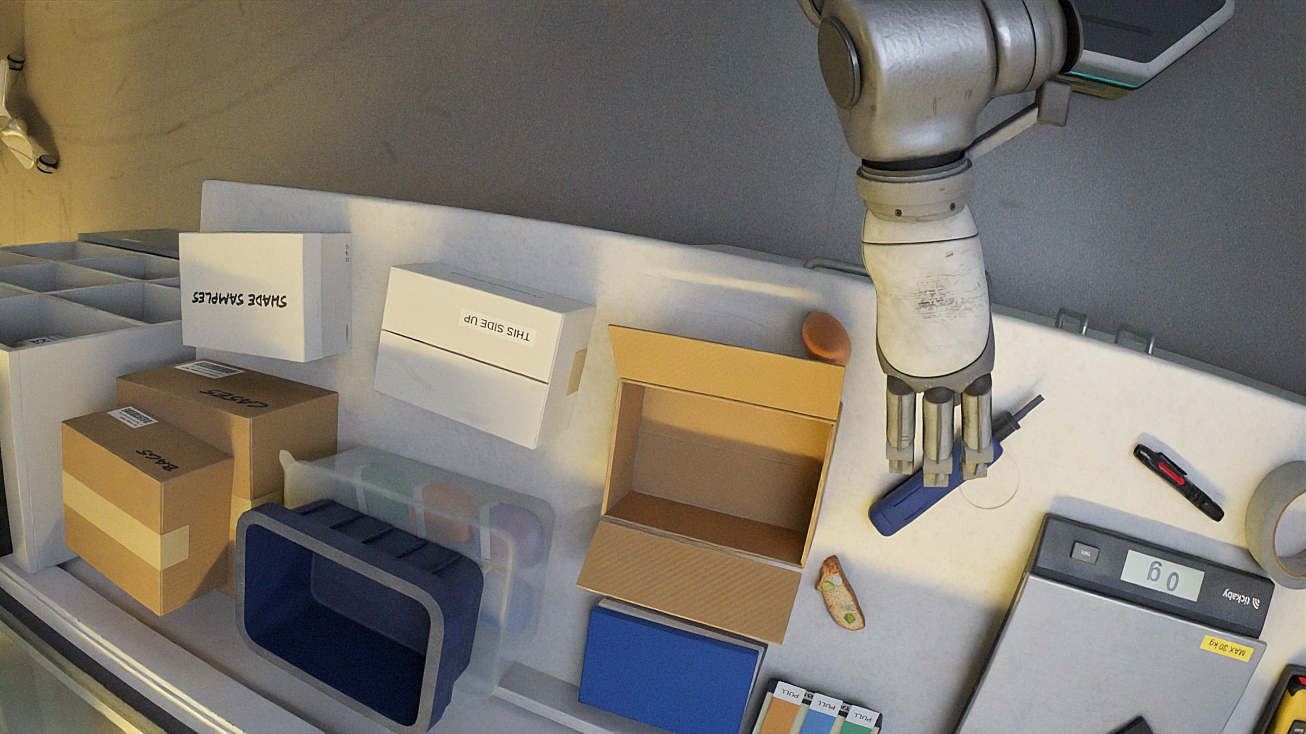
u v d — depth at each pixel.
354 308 0.941
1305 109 0.868
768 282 0.696
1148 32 0.853
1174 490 0.539
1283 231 0.956
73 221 2.614
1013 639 0.601
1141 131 1.074
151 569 0.830
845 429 0.690
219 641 0.939
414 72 1.798
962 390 0.385
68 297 1.281
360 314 0.939
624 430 0.739
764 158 1.457
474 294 0.754
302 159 2.024
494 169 1.756
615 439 0.720
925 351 0.384
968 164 0.355
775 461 0.727
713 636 0.776
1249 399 0.487
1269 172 0.947
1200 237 1.057
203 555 0.881
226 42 2.071
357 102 1.897
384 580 0.692
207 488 0.851
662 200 1.583
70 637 0.922
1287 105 0.890
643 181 1.593
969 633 0.663
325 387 0.993
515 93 1.686
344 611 0.879
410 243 0.881
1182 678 0.519
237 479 0.882
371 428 0.970
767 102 1.426
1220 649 0.496
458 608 0.690
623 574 0.708
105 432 0.861
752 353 0.594
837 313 0.671
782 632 0.635
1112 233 1.150
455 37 1.723
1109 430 0.564
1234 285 1.037
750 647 0.758
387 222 0.890
